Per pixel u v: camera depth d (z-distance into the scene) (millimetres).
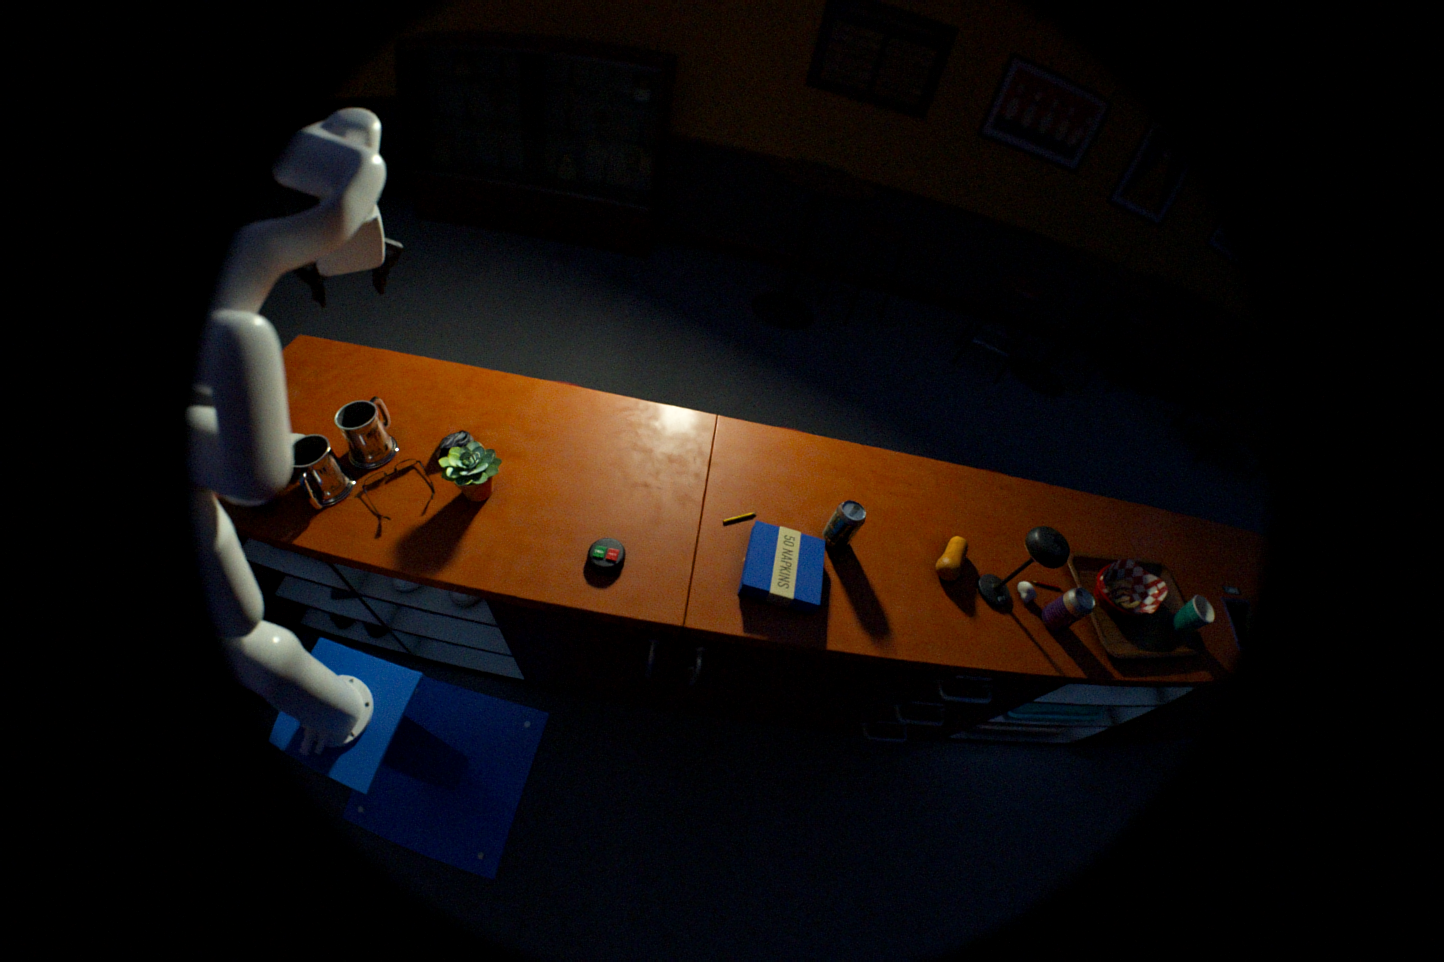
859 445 1359
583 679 1239
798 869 1216
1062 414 3713
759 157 3718
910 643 976
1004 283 3380
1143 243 3804
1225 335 4134
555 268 3650
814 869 1221
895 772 1440
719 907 1122
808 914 1139
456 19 2992
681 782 1320
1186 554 1336
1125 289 3039
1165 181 3355
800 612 977
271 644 500
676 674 1129
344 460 991
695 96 3422
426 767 980
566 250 3872
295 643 542
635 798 1269
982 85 3148
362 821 1046
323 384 1120
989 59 3006
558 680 1273
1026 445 3315
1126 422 3884
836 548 1087
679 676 1139
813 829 1293
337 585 1037
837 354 3594
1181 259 3829
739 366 3252
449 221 3850
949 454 3067
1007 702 1134
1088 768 1527
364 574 1056
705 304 3703
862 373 3489
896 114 3385
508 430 1145
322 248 457
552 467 1098
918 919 1154
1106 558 1222
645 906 1093
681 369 3107
